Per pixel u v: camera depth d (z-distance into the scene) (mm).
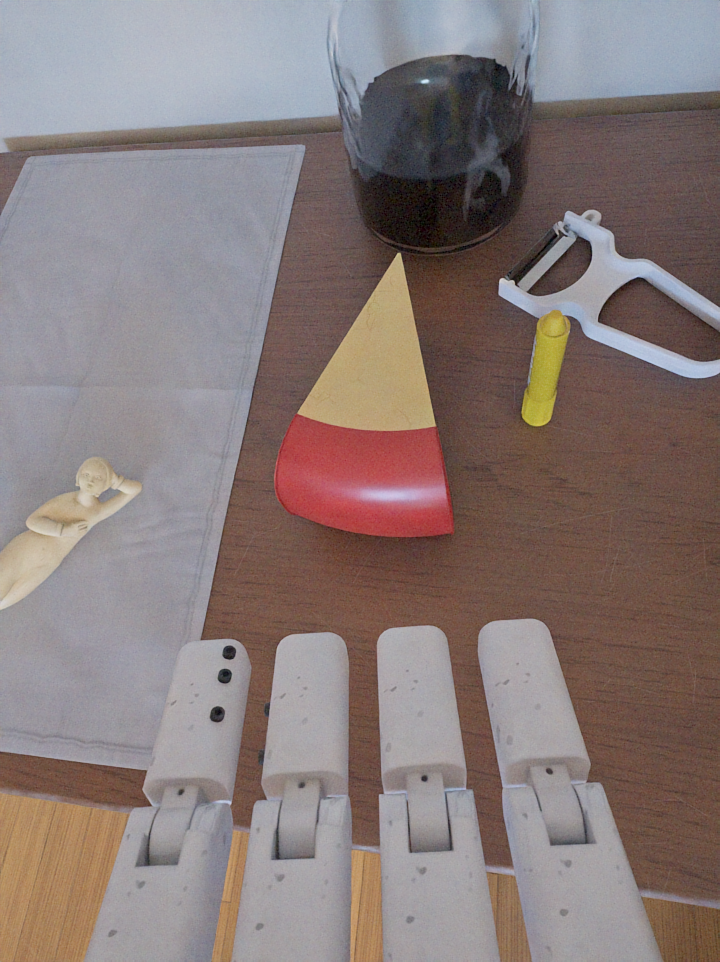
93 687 316
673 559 298
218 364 386
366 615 310
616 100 433
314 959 79
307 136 459
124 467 367
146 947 82
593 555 305
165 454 366
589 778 267
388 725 107
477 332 367
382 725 108
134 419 379
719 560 295
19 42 444
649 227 378
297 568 326
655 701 275
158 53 440
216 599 326
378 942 901
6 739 313
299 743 105
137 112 485
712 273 358
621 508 312
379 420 267
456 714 109
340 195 429
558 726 103
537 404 317
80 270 438
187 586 330
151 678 314
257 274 411
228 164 459
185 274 421
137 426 377
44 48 446
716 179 384
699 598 289
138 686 313
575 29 394
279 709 111
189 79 455
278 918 84
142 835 95
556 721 104
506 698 108
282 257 415
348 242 411
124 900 87
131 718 307
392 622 307
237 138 470
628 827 258
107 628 328
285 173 445
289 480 277
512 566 309
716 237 367
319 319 389
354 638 307
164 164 470
